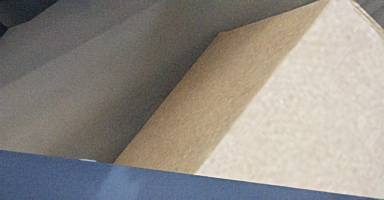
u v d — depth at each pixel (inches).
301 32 3.09
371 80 3.16
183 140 3.67
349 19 3.11
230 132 2.98
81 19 5.50
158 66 5.71
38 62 5.43
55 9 5.44
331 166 3.13
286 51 3.08
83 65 5.53
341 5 3.09
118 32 5.60
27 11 4.50
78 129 5.55
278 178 3.05
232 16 5.87
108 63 5.59
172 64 5.75
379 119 3.19
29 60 5.40
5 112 5.38
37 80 5.43
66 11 5.46
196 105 4.13
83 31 5.51
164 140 4.21
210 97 3.91
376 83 3.17
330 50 3.09
